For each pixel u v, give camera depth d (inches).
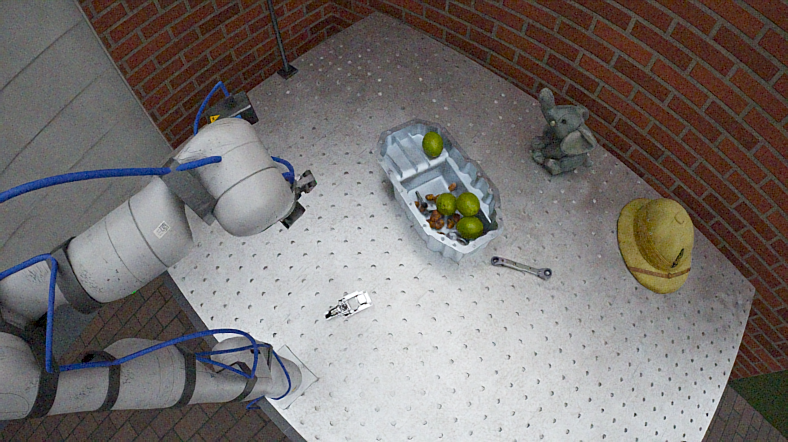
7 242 51.74
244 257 39.34
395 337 35.47
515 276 37.83
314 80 50.91
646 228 36.14
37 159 50.37
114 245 9.65
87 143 58.91
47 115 47.66
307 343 35.29
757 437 50.40
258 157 11.74
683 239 33.41
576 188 42.40
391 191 42.54
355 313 36.58
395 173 40.25
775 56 22.45
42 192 54.68
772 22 20.73
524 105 48.33
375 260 38.99
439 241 34.87
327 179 43.42
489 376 33.46
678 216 33.83
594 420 30.63
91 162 62.43
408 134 41.66
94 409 11.56
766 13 20.70
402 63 52.11
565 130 37.81
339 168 44.05
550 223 40.41
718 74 29.32
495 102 48.95
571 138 37.81
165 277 38.45
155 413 59.98
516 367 33.70
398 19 62.69
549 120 38.22
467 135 45.94
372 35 55.39
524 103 48.50
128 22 41.42
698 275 36.67
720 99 30.99
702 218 43.53
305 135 46.41
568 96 49.81
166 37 48.57
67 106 50.66
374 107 48.22
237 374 21.50
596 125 49.51
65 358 63.60
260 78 71.45
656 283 35.91
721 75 29.07
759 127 28.51
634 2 31.89
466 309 36.50
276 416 32.17
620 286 36.77
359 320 36.27
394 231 40.38
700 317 34.29
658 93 37.78
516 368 33.66
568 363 33.51
